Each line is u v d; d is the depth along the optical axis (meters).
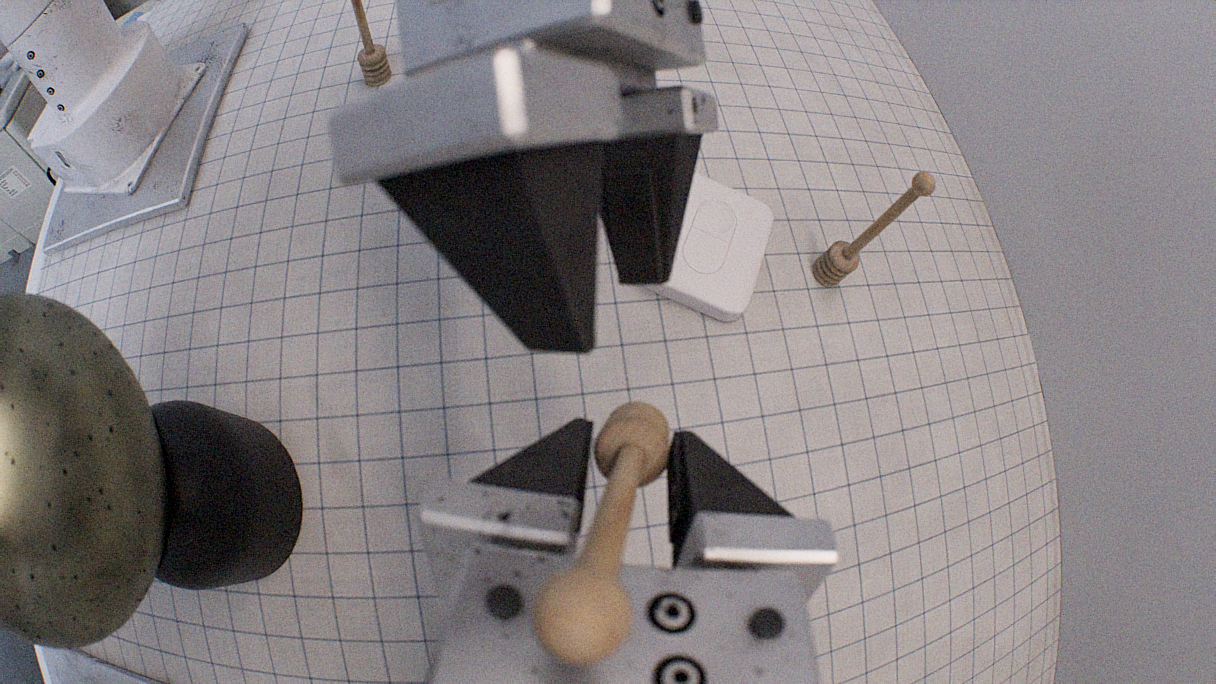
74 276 0.244
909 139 0.354
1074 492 0.262
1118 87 0.174
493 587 0.076
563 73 0.060
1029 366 0.308
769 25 0.372
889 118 0.357
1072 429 0.269
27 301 0.075
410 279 0.274
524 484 0.109
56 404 0.072
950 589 0.254
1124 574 0.193
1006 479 0.279
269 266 0.266
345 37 0.324
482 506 0.096
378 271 0.273
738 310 0.273
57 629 0.057
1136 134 0.172
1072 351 0.269
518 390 0.263
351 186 0.286
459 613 0.072
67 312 0.091
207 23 0.325
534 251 0.074
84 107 0.190
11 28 0.084
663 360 0.276
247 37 0.320
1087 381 0.255
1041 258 0.293
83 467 0.076
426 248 0.280
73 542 0.068
